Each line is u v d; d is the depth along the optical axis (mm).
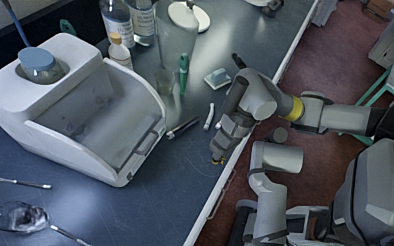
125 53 746
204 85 941
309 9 1507
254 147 543
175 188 726
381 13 3817
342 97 2694
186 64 763
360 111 711
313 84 2611
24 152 631
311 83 2607
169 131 776
